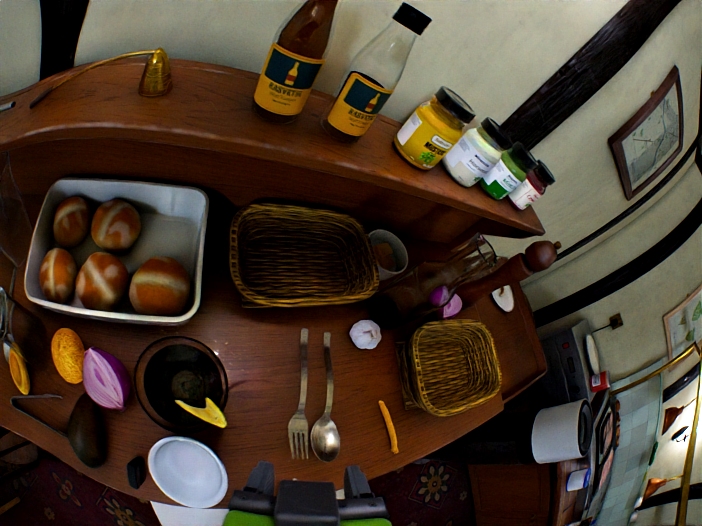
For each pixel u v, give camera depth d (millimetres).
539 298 1652
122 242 263
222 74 211
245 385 305
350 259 467
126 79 145
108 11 78
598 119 385
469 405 378
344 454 315
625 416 840
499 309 901
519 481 885
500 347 799
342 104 212
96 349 186
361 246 457
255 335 347
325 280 446
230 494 211
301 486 105
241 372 311
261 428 284
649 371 795
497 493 961
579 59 253
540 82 317
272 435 286
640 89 272
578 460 664
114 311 245
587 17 175
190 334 299
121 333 244
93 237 239
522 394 1236
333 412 343
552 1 176
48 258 169
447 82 320
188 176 325
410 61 286
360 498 119
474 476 1136
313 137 227
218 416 148
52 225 200
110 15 89
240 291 299
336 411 346
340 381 374
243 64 247
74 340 178
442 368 475
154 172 297
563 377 1048
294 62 162
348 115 218
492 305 889
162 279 265
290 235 442
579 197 691
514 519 769
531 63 286
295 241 454
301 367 342
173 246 334
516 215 410
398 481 1069
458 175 322
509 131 404
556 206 719
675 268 756
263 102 191
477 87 329
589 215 844
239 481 229
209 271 355
